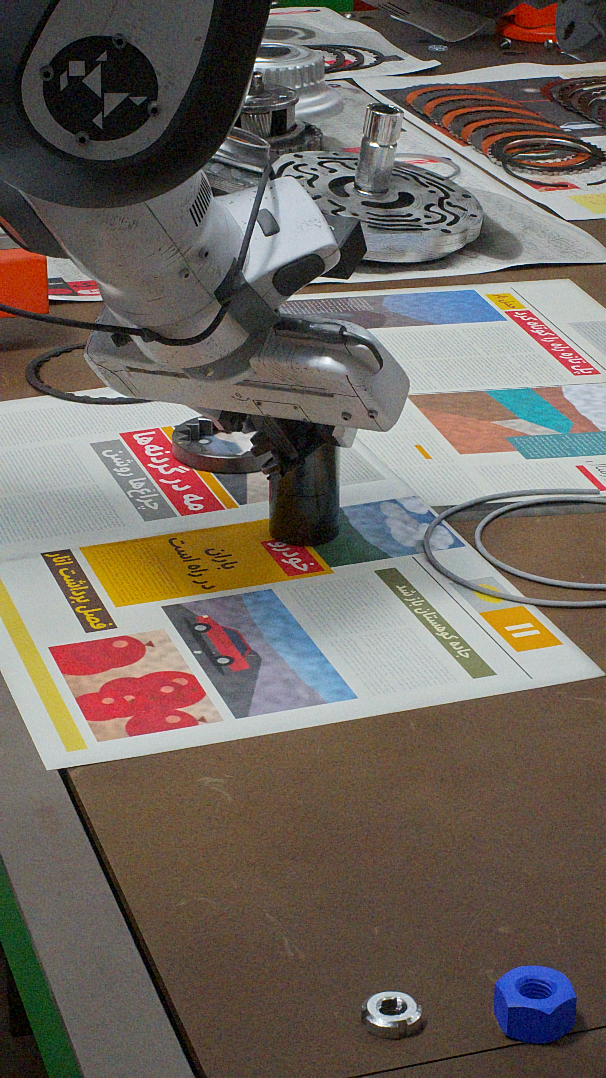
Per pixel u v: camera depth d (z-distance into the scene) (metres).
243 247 1.277
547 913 1.097
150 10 0.639
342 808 1.184
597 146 2.352
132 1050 0.999
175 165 0.674
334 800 1.191
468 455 1.617
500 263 2.018
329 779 1.211
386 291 1.947
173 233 1.228
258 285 1.294
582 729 1.260
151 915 1.095
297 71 2.461
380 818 1.175
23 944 1.135
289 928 1.085
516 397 1.720
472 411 1.694
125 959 1.060
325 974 1.052
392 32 2.880
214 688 1.302
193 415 1.686
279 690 1.300
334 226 1.367
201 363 1.316
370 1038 1.008
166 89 0.652
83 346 1.818
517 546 1.479
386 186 2.036
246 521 1.513
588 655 1.340
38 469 1.592
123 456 1.614
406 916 1.095
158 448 1.628
